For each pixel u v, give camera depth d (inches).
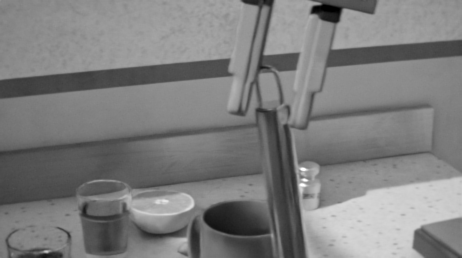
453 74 52.65
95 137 47.48
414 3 50.59
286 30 48.84
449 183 49.07
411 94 52.20
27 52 45.17
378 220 45.20
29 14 44.65
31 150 46.22
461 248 39.43
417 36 51.25
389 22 50.48
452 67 52.49
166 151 48.17
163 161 48.28
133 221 43.40
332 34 24.24
